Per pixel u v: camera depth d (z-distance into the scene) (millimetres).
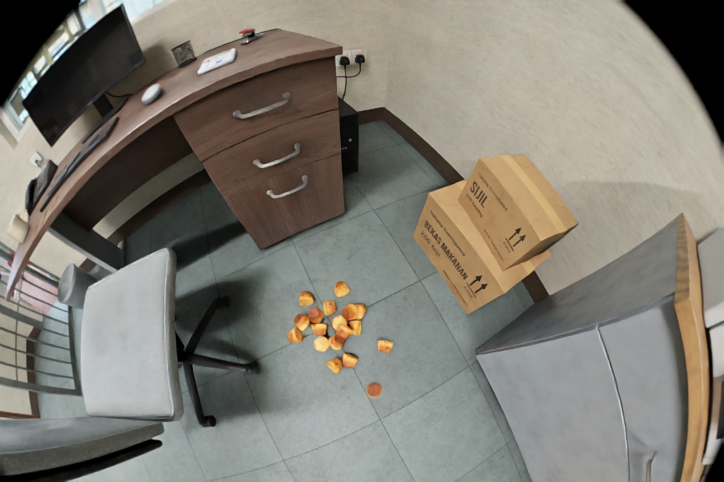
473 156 856
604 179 371
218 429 734
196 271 956
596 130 310
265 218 798
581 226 530
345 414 768
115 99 402
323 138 605
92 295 427
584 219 507
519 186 509
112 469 579
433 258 931
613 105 207
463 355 830
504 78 479
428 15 485
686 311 74
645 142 175
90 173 260
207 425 699
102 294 423
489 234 640
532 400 488
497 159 543
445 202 724
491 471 664
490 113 638
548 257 730
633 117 169
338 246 984
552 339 378
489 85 553
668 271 137
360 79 974
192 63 433
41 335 797
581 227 531
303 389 797
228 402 773
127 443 213
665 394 107
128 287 439
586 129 341
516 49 351
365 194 1080
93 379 348
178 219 1067
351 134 887
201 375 804
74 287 668
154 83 421
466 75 603
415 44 673
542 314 608
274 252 979
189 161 951
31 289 958
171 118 598
